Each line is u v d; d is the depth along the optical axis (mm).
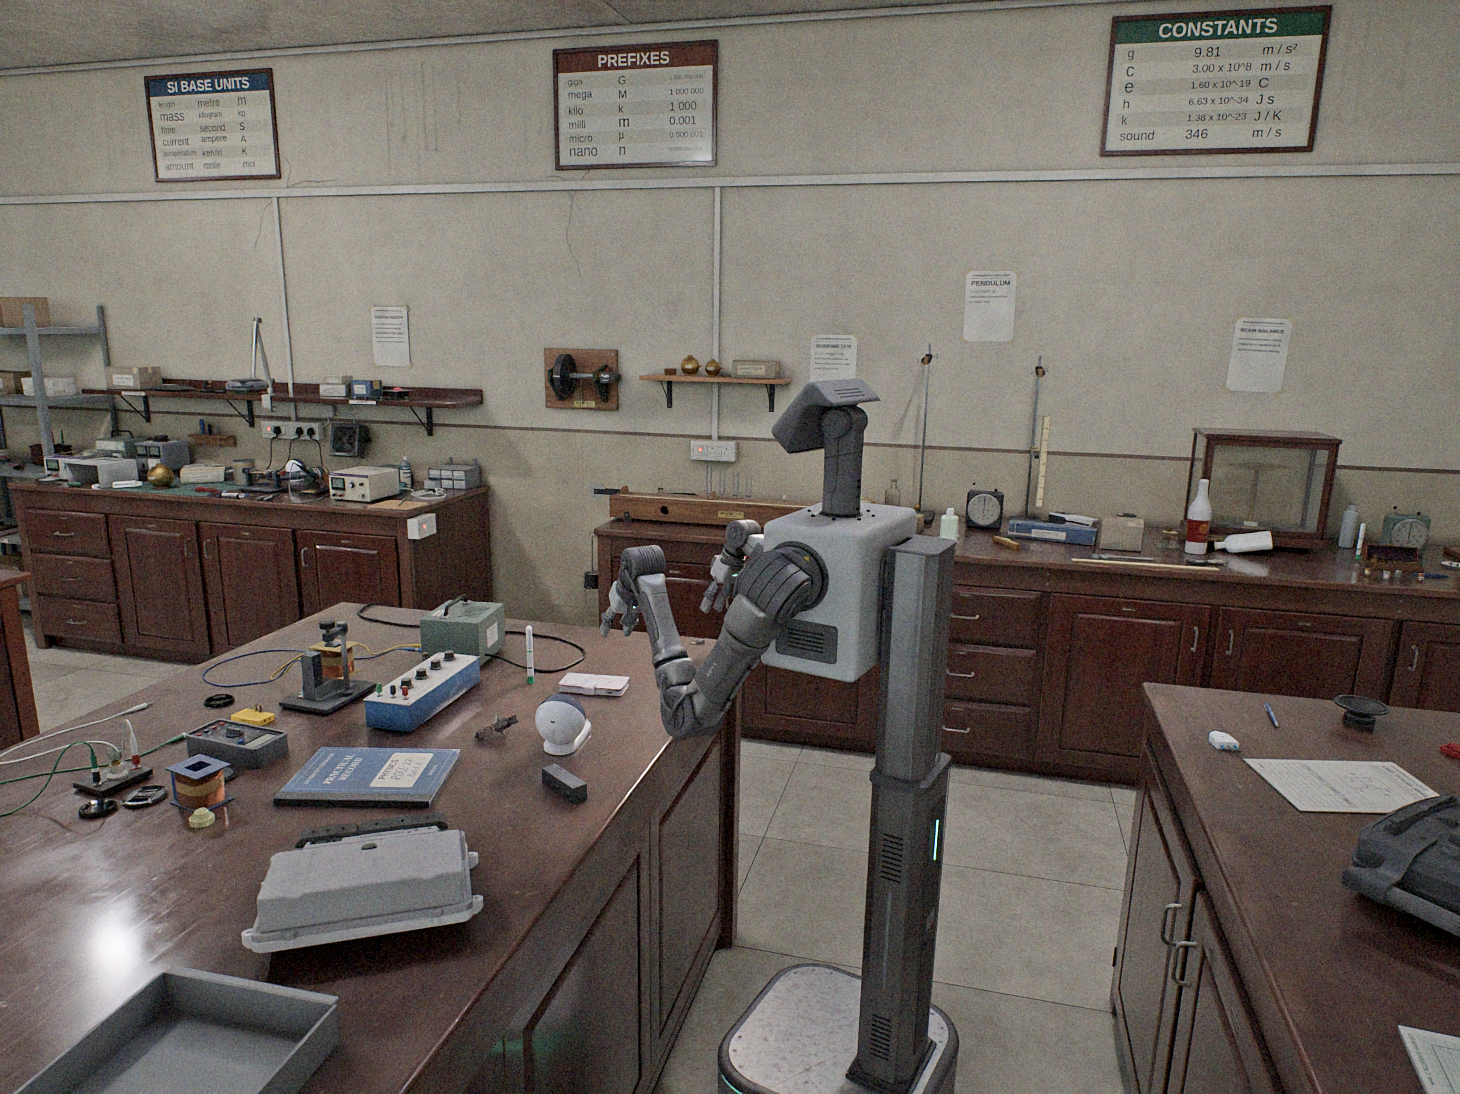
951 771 3809
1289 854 1574
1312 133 3695
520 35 4386
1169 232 3911
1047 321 4104
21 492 4832
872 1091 1882
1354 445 3906
